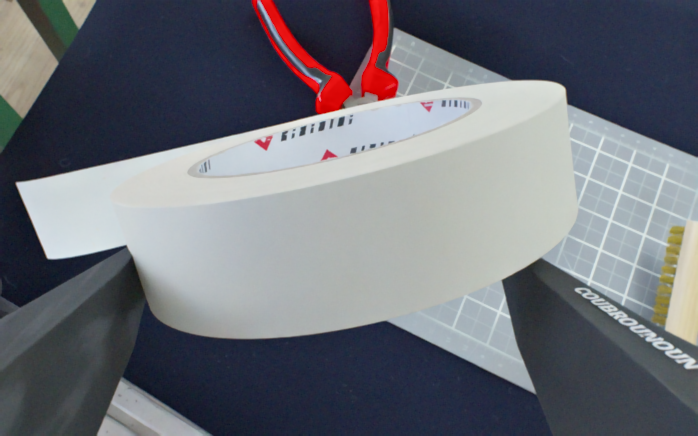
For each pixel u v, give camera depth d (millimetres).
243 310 98
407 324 403
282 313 96
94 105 433
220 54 457
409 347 401
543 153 103
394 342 401
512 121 98
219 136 436
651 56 494
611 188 451
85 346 101
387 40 446
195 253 98
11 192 407
